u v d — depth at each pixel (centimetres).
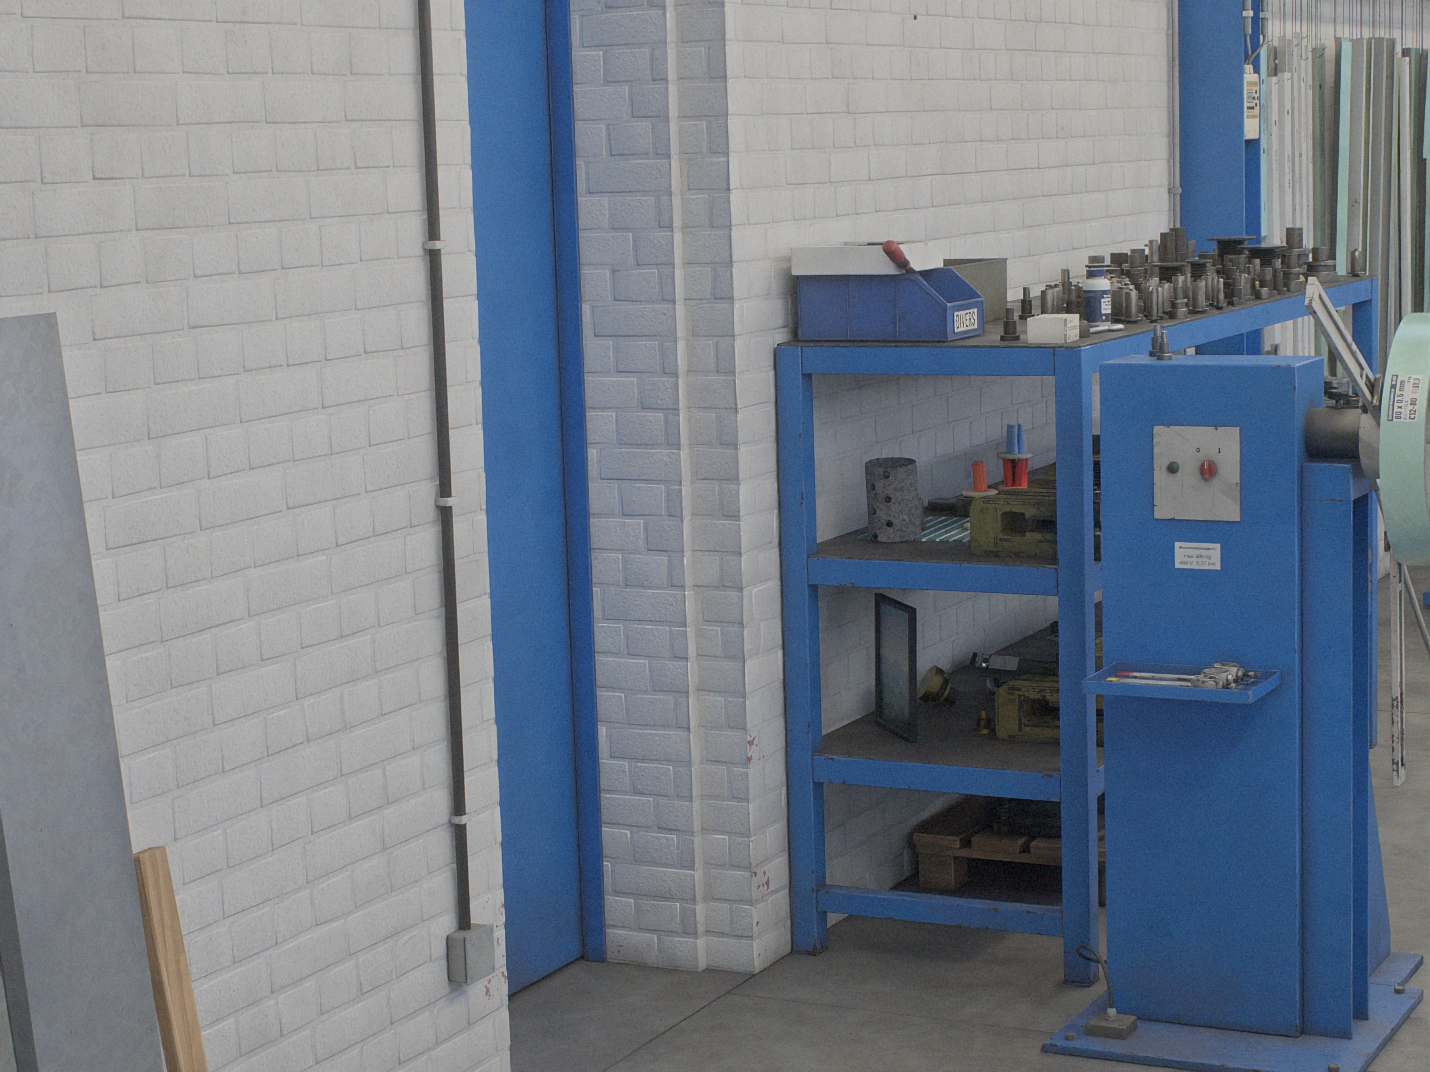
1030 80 733.1
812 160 614.8
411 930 482.1
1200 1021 552.9
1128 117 803.6
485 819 502.0
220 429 429.0
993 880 673.3
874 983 595.0
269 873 444.0
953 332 589.6
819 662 611.6
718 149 580.5
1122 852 555.3
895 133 655.3
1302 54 923.2
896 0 652.8
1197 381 534.9
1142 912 555.2
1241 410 531.8
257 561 438.3
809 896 614.7
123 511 408.6
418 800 482.0
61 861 382.4
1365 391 504.9
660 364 590.7
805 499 602.1
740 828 600.8
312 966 455.5
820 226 619.7
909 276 588.4
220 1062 434.2
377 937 472.2
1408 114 1031.7
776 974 603.6
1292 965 542.7
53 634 383.7
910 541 618.8
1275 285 711.1
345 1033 464.5
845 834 644.4
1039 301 715.1
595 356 597.1
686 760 601.0
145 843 415.9
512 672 587.3
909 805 677.2
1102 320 617.0
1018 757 599.1
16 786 375.4
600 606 605.6
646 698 603.2
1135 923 556.2
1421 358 508.3
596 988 597.7
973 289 604.2
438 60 479.3
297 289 445.1
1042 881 671.0
